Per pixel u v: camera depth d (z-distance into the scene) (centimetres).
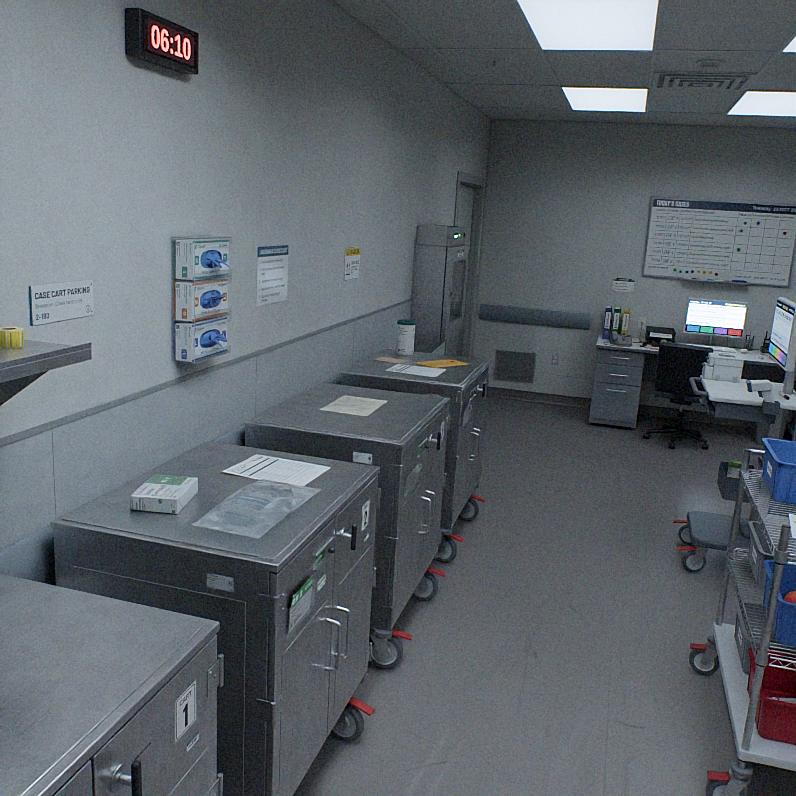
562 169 749.4
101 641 149.8
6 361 150.2
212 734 163.7
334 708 245.4
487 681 316.7
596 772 267.7
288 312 350.1
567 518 494.8
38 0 186.4
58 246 203.4
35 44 187.2
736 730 256.0
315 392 358.9
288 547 196.8
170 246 253.5
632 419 708.9
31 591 166.7
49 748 120.1
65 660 143.0
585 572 420.3
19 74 183.6
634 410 706.8
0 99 179.1
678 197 725.6
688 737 288.8
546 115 710.5
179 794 152.2
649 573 423.6
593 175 742.6
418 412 334.4
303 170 347.4
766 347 713.6
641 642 353.1
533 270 776.0
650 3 326.4
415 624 357.2
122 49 218.5
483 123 726.4
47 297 201.4
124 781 129.6
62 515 207.7
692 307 721.0
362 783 256.2
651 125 719.8
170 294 256.8
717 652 307.7
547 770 267.3
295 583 200.2
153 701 139.0
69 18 197.1
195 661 152.6
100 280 221.5
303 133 342.7
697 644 331.0
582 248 758.7
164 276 252.2
